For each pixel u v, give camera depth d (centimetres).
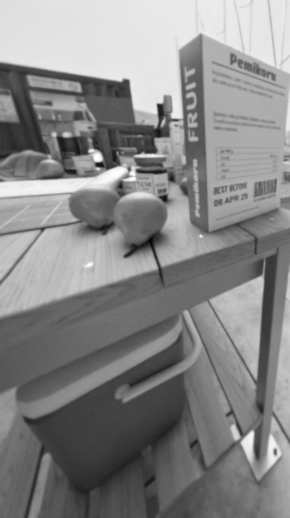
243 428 50.2
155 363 40.0
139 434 43.6
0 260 22.1
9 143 416.6
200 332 75.4
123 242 26.5
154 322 30.6
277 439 64.9
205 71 23.3
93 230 29.9
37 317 16.4
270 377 49.3
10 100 398.7
